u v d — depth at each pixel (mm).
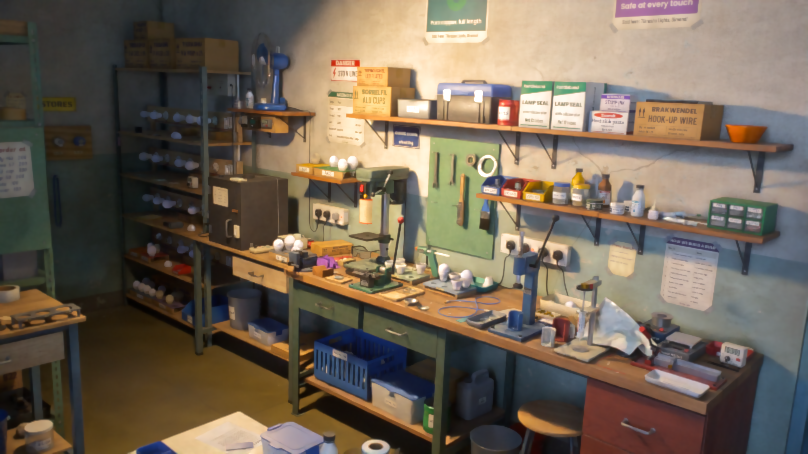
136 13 5141
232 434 2002
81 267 5149
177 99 5283
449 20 3456
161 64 4714
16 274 3150
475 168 3449
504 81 3285
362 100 3651
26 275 3183
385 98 3542
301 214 4445
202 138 4368
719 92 2642
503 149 3337
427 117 3403
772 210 2497
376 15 3787
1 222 3010
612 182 2980
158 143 5438
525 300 2803
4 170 2983
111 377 4128
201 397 3912
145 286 5253
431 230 3697
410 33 3639
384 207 3666
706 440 2268
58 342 2770
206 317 4610
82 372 4183
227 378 4175
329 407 3851
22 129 3011
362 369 3473
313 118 4248
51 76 4777
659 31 2766
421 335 3032
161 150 5227
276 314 4767
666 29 2746
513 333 2711
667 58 2758
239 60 4686
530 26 3154
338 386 3617
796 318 2561
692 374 2381
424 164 3688
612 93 2930
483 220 3407
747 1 2539
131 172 5270
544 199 2999
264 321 4389
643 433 2327
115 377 4130
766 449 2692
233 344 4719
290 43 4305
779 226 2561
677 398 2254
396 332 3135
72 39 4838
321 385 3661
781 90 2500
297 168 4109
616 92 2918
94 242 5191
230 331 4456
